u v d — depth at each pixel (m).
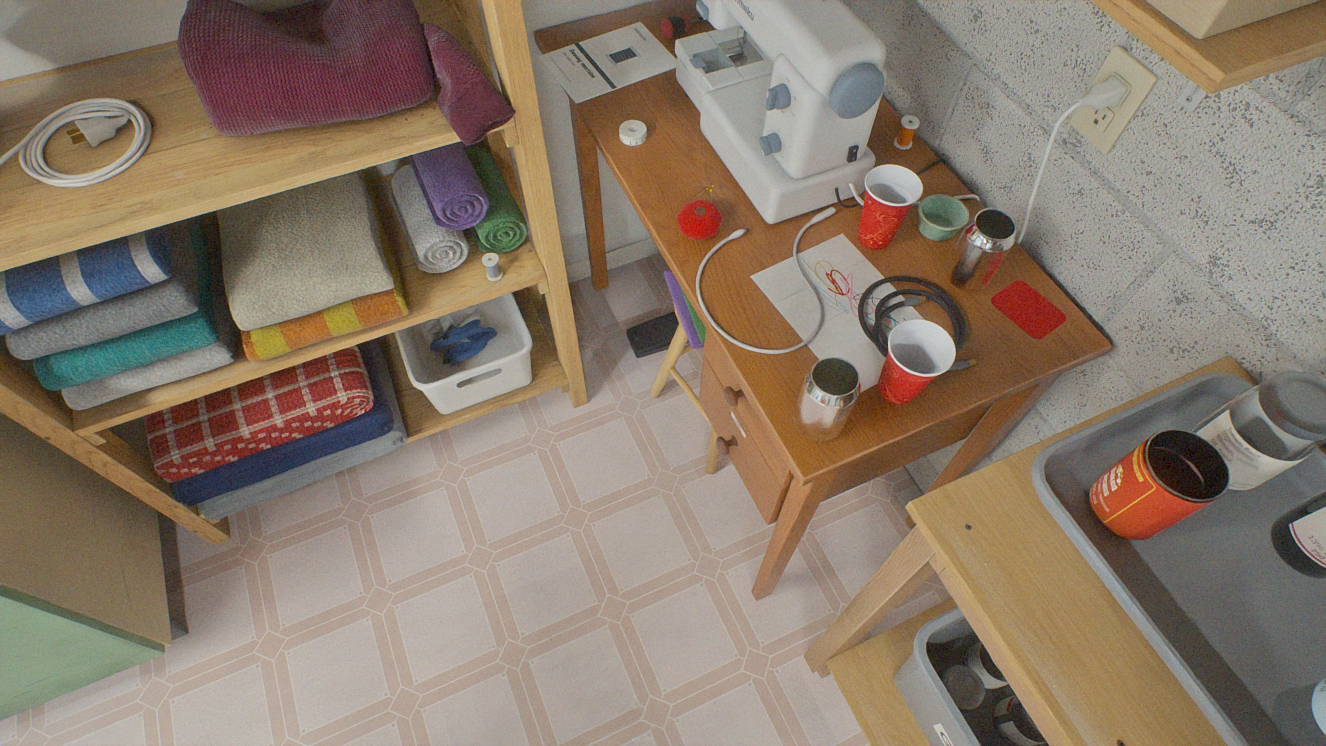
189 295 1.118
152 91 1.083
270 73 0.961
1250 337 0.859
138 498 1.521
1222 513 0.779
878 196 1.088
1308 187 0.748
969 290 1.057
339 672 1.497
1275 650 0.707
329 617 1.553
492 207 1.332
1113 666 0.701
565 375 1.705
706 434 1.785
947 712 1.098
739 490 1.711
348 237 1.247
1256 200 0.799
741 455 1.248
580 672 1.502
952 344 0.889
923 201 1.116
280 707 1.462
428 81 1.035
